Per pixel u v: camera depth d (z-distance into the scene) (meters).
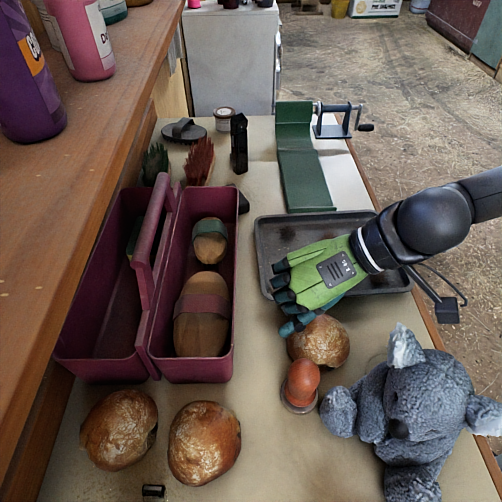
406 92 3.279
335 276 0.411
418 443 0.427
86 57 0.364
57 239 0.217
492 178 0.557
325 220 0.788
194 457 0.422
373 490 0.446
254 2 2.048
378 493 0.444
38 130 0.288
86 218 0.231
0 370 0.159
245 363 0.564
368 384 0.474
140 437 0.451
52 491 0.447
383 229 0.386
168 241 0.597
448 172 2.380
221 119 1.041
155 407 0.492
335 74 3.588
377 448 0.450
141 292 0.476
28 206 0.239
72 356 0.514
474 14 3.781
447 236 0.345
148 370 0.509
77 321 0.532
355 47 4.163
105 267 0.631
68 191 0.250
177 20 0.604
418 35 4.480
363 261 0.393
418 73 3.597
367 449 0.478
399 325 0.401
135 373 0.502
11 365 0.160
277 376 0.549
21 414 0.158
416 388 0.367
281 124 1.054
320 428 0.497
